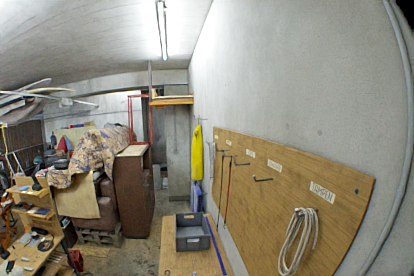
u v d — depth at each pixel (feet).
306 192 1.204
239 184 3.028
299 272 1.051
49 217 4.023
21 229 7.792
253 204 2.394
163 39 5.376
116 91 11.863
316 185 1.068
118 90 11.536
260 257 1.942
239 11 2.094
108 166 7.043
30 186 4.145
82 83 10.740
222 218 4.244
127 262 6.614
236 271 2.854
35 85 7.759
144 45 6.374
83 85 10.774
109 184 7.390
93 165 7.018
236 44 2.591
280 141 1.733
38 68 6.362
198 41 5.917
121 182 7.556
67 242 7.080
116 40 5.548
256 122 2.338
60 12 2.909
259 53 1.897
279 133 1.744
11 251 3.152
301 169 1.301
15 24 2.489
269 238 1.797
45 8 2.485
